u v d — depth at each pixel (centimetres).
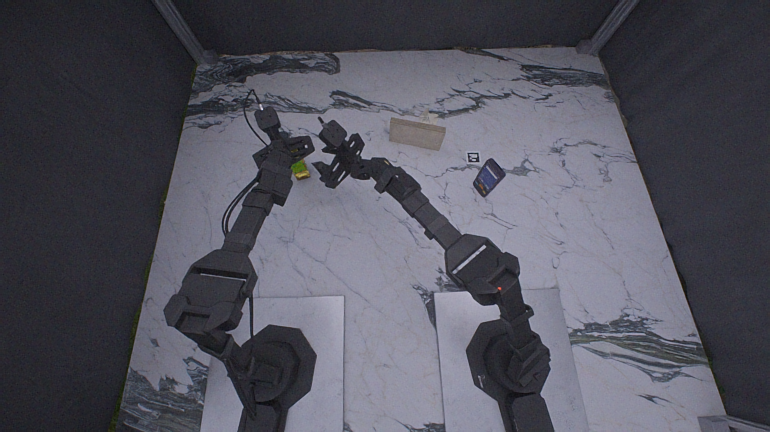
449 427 71.7
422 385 76.1
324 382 75.1
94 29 71.9
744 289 69.8
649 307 82.0
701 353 78.0
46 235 60.3
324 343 78.2
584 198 93.2
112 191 76.0
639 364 77.3
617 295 83.2
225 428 71.8
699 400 74.4
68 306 64.3
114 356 74.8
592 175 95.8
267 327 78.7
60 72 63.3
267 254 87.8
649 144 93.5
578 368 77.1
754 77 66.7
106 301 73.0
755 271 67.8
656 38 89.9
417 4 97.9
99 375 70.2
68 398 63.4
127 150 80.5
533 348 59.9
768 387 65.6
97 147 72.4
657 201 90.9
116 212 76.1
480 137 100.9
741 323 70.3
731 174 71.3
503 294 47.5
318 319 80.2
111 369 73.4
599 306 82.2
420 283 84.7
